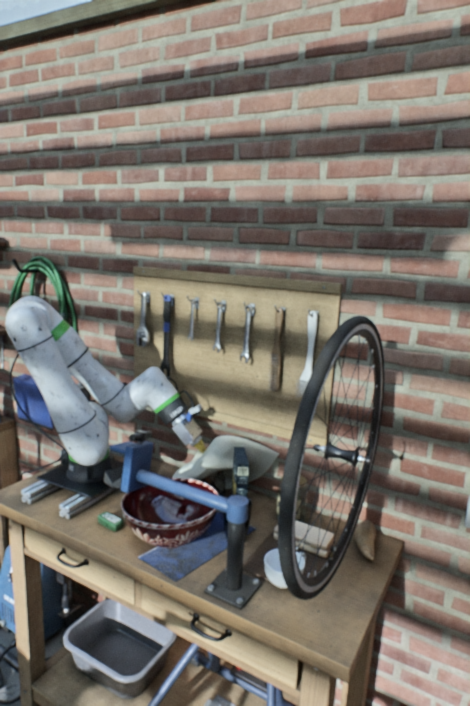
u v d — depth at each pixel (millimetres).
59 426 1441
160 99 1669
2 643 2151
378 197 1363
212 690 1793
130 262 1856
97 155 1851
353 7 1310
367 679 1609
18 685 1955
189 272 1699
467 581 1424
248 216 1574
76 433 1443
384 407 1460
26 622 1724
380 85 1311
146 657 1916
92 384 1625
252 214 1566
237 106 1531
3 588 2126
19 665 1800
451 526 1419
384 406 1461
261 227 1561
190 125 1628
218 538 1458
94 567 1480
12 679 1980
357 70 1333
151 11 1622
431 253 1322
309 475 1627
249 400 1671
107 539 1432
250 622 1146
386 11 1272
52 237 2051
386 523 1518
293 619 1159
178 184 1691
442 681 1514
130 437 1322
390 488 1492
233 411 1712
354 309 1453
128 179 1794
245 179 1557
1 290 2286
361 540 1415
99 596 2306
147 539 1325
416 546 1482
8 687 1944
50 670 1844
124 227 1843
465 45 1202
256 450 1669
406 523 1486
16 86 2005
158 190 1733
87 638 1945
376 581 1304
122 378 1986
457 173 1256
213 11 1515
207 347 1721
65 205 1982
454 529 1420
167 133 1675
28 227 2110
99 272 1950
